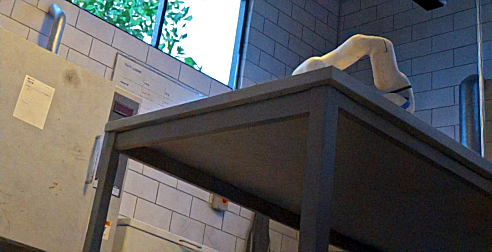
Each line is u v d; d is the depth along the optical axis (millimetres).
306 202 1431
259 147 2094
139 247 4007
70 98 3630
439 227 2402
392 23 6227
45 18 4853
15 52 3510
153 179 5040
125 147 2285
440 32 5708
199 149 2289
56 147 3503
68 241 3403
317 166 1445
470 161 1737
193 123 1955
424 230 2495
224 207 5246
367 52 2079
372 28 6425
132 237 3997
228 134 2056
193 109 1938
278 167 2240
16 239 3247
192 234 5107
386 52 2062
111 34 5160
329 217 1408
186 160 2467
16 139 3384
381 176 2041
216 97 1859
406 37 6012
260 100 1725
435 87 5527
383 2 6437
